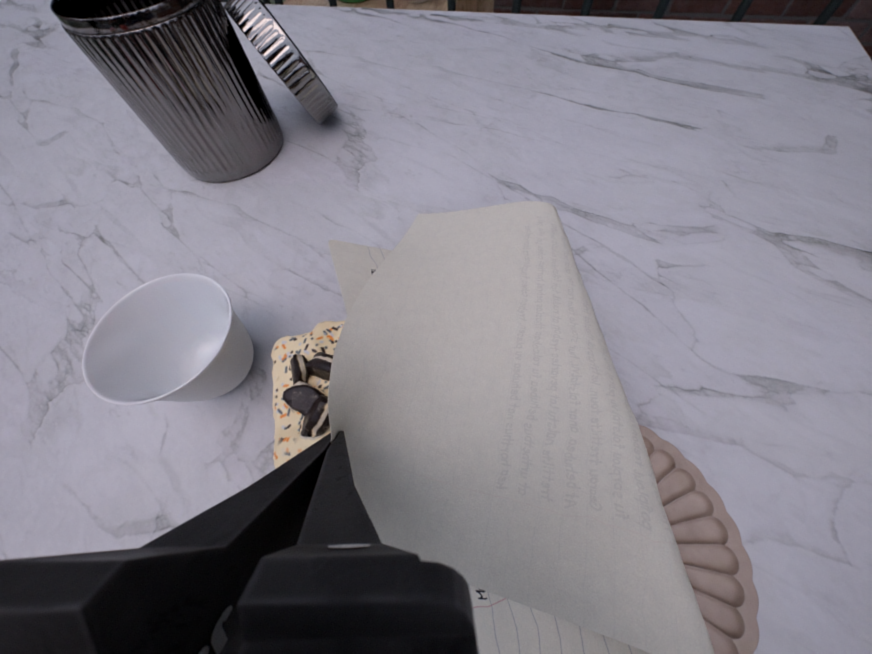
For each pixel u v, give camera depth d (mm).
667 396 180
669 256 222
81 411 194
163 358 185
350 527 67
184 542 63
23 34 444
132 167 298
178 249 249
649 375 186
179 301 181
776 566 144
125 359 166
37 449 185
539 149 280
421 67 351
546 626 128
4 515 170
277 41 232
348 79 348
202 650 57
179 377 189
